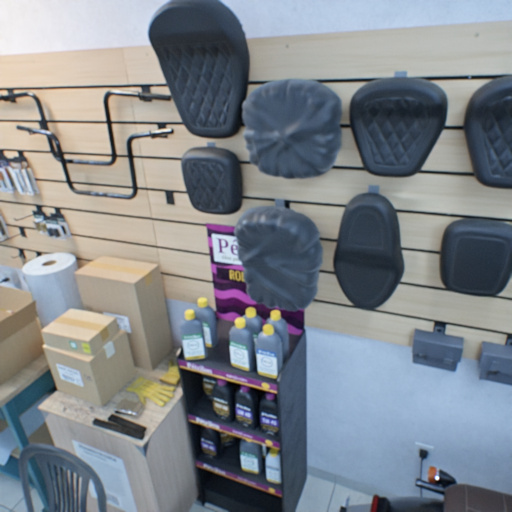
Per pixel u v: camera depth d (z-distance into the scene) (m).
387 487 2.230
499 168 1.294
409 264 1.629
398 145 1.385
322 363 2.043
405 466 2.116
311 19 1.422
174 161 1.854
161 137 1.824
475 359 1.690
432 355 1.679
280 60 1.495
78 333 1.861
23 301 2.118
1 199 2.435
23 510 2.320
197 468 2.162
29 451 1.692
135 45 1.717
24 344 2.075
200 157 1.654
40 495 2.247
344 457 2.262
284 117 1.435
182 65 1.536
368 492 2.296
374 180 1.545
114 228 2.175
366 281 1.643
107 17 1.713
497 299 1.553
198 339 1.802
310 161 1.470
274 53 1.493
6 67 2.002
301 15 1.429
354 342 1.916
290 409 1.874
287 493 2.026
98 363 1.873
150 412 1.892
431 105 1.258
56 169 2.158
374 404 2.025
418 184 1.490
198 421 1.983
